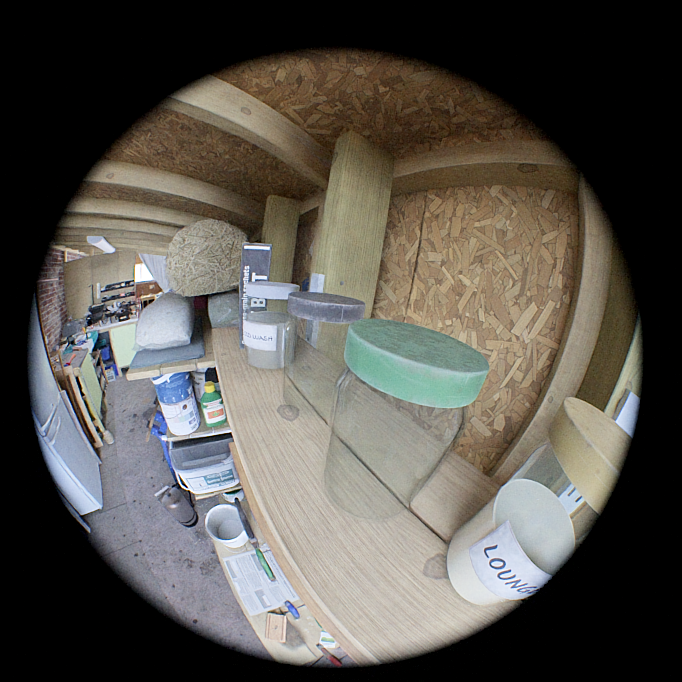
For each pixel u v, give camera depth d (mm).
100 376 1824
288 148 323
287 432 167
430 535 90
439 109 162
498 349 279
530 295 218
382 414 209
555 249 161
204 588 595
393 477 136
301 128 310
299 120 277
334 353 405
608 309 78
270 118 243
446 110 157
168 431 663
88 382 1162
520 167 127
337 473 136
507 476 207
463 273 311
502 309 264
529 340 231
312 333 370
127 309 2324
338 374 278
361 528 97
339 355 415
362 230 325
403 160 272
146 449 1488
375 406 221
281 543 82
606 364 71
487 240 258
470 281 304
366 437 175
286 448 150
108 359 2287
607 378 64
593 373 96
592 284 97
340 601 53
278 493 113
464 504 110
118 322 2139
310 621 287
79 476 541
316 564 73
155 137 213
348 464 145
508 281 246
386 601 53
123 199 547
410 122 227
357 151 245
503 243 235
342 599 55
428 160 234
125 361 2393
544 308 202
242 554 486
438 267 351
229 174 554
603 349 82
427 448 167
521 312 237
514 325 250
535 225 177
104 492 802
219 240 548
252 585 379
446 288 346
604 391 64
